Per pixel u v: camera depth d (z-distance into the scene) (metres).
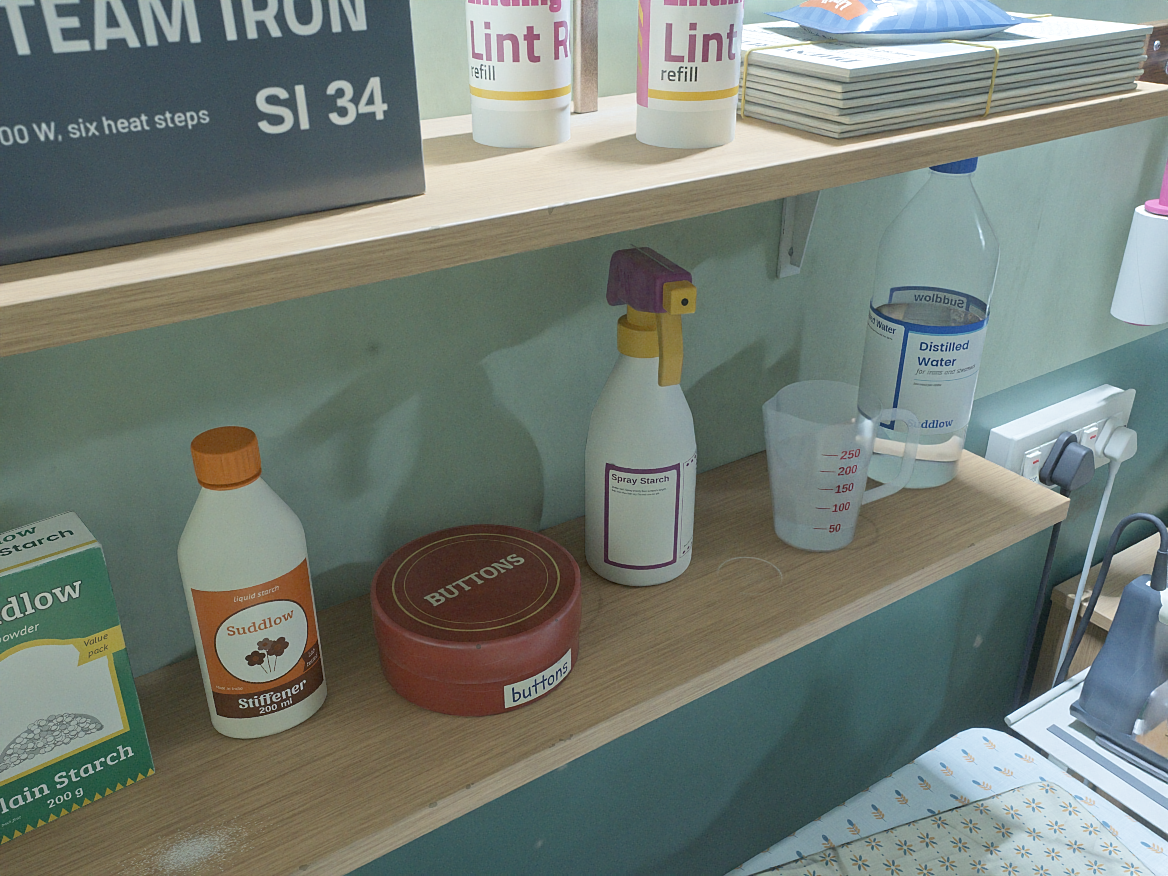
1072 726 1.043
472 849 0.878
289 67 0.410
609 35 0.653
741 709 1.022
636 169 0.503
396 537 0.710
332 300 0.617
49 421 0.556
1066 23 0.675
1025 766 0.983
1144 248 1.010
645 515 0.688
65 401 0.556
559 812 0.924
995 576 1.204
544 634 0.597
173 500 0.611
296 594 0.568
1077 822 0.923
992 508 0.806
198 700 0.621
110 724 0.543
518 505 0.760
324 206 0.439
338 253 0.403
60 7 0.360
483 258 0.440
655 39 0.524
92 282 0.364
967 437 1.059
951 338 0.766
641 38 0.533
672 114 0.535
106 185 0.388
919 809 0.938
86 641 0.517
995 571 1.199
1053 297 1.047
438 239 0.425
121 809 0.550
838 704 1.120
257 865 0.519
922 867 0.879
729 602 0.702
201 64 0.392
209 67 0.394
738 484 0.838
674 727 0.971
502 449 0.732
